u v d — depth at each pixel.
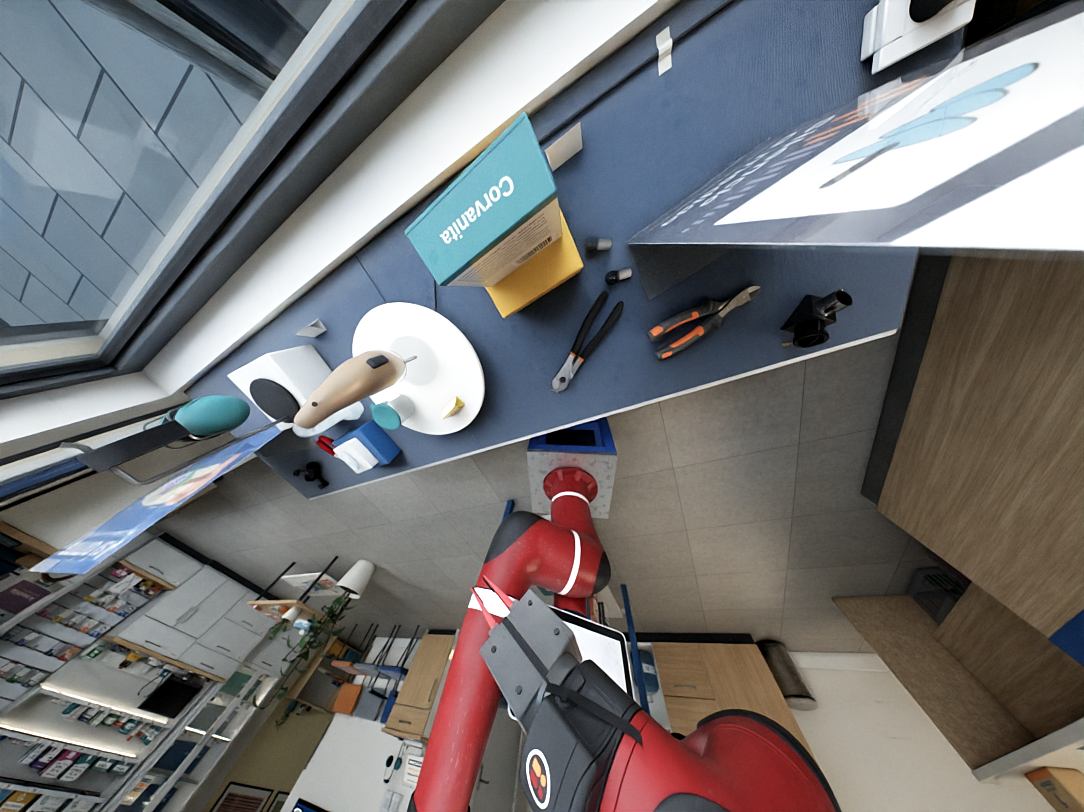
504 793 2.746
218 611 3.182
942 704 1.190
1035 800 1.299
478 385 0.499
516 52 0.290
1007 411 0.651
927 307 0.762
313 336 0.558
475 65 0.300
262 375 0.518
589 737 0.161
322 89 0.292
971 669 1.212
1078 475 0.569
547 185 0.168
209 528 2.774
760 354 0.434
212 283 0.488
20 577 2.264
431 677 2.793
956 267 0.662
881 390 0.955
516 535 0.489
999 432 0.677
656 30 0.277
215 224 0.394
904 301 0.364
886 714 1.708
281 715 3.695
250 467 1.973
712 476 1.299
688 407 1.122
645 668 2.204
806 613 1.802
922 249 0.731
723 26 0.268
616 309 0.422
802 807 0.145
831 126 0.206
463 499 1.741
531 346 0.494
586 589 0.483
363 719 3.069
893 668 1.334
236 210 0.382
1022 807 1.300
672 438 1.219
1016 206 0.069
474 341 0.507
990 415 0.685
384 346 0.488
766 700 1.729
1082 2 0.114
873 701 1.771
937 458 0.839
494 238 0.189
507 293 0.359
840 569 1.507
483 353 0.518
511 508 1.603
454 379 0.501
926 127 0.123
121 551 2.759
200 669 2.933
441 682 2.737
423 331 0.458
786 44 0.267
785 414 1.067
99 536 0.487
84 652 2.557
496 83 0.305
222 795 3.041
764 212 0.168
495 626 0.283
